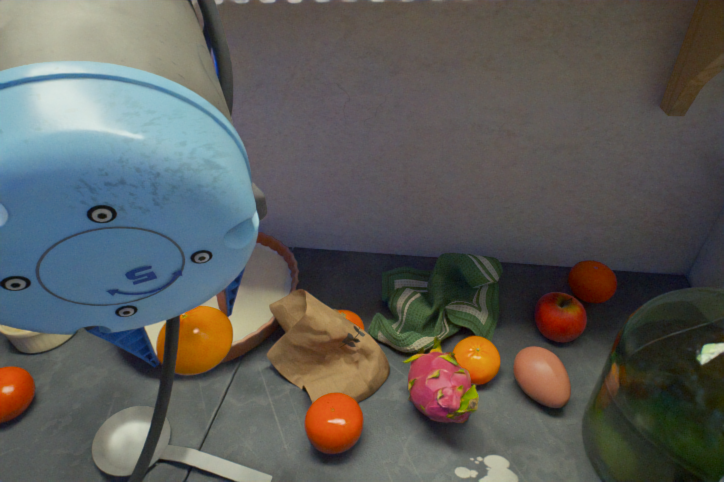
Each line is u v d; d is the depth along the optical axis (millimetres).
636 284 723
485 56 589
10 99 75
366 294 728
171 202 84
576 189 681
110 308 102
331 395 522
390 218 768
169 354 180
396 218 766
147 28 99
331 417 495
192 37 116
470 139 661
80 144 72
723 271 649
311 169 734
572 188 681
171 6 116
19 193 71
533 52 577
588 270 670
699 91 532
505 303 701
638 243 720
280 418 560
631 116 605
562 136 636
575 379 589
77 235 82
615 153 638
